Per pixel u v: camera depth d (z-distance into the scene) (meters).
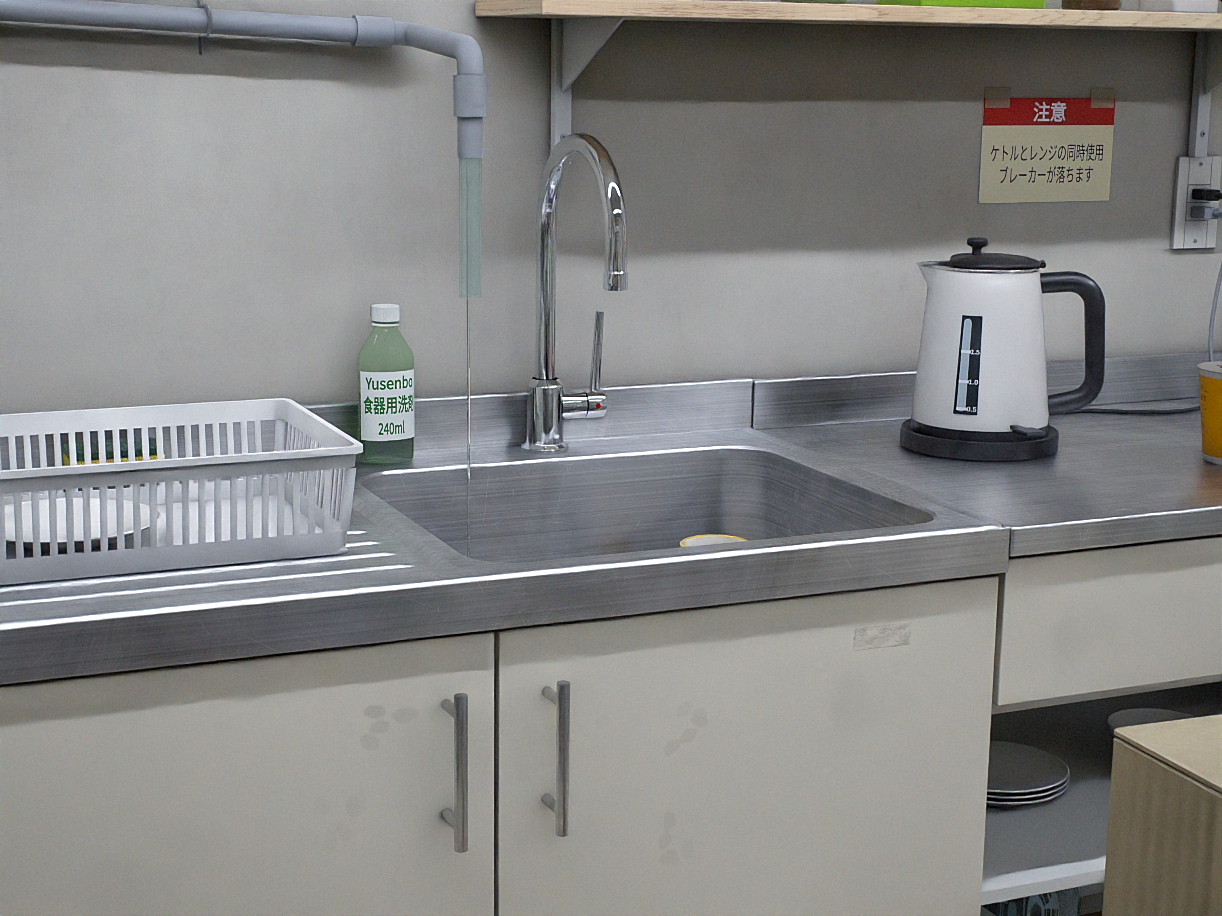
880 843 1.931
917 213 2.442
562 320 2.276
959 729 1.943
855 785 1.905
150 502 1.699
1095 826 2.208
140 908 1.635
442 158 2.181
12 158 1.998
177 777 1.626
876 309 2.445
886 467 2.180
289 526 1.867
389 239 2.174
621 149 2.266
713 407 2.357
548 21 2.201
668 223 2.308
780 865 1.887
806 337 2.412
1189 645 2.043
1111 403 2.598
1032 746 2.462
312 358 2.164
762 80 2.322
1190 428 2.434
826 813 1.898
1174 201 2.595
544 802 1.761
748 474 2.278
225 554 1.740
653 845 1.825
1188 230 2.608
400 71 2.143
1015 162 2.485
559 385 2.212
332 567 1.745
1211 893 0.578
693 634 1.800
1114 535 1.962
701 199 2.319
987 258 2.224
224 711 1.632
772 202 2.358
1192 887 0.586
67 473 1.658
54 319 2.045
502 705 1.735
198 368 2.115
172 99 2.051
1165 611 2.022
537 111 2.216
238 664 1.629
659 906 1.841
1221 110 2.602
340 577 1.713
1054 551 1.937
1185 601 2.030
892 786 1.923
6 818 1.575
